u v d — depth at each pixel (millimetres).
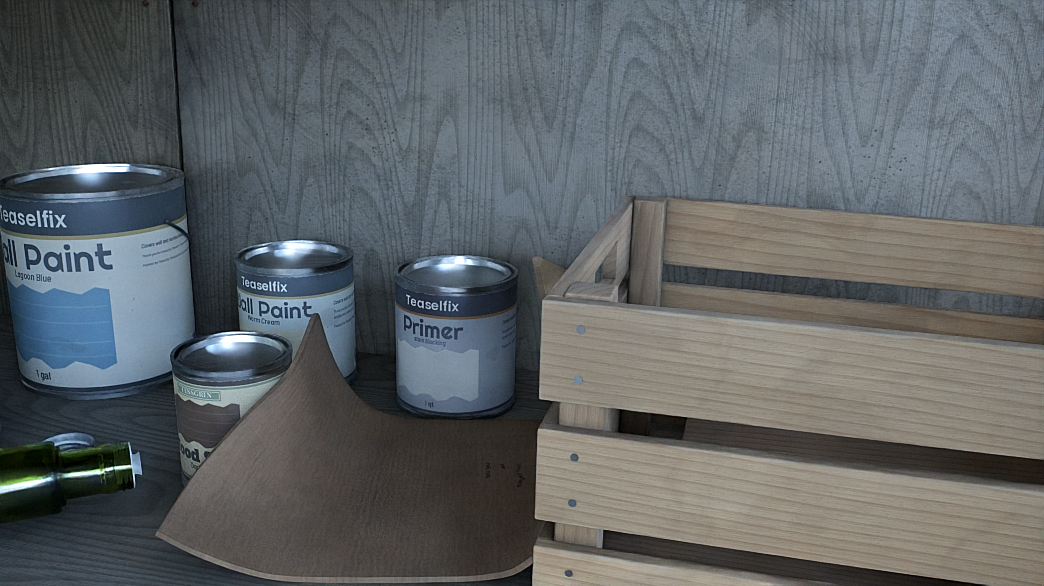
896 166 846
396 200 965
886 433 421
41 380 822
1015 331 669
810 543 445
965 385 406
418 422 784
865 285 883
